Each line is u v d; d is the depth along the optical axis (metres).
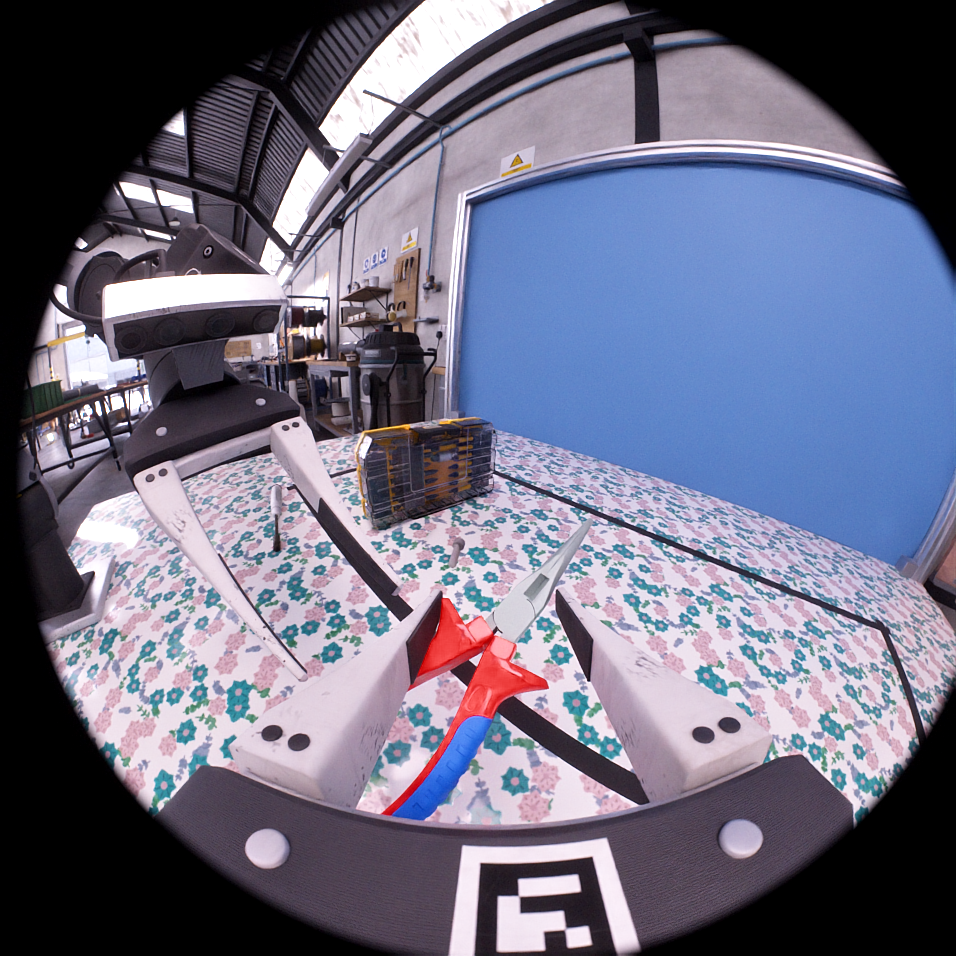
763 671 0.196
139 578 0.191
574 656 0.233
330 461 0.599
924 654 0.122
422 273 2.163
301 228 4.207
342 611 0.249
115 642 0.113
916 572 0.256
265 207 4.020
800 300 0.363
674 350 0.571
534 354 0.806
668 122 0.711
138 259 0.056
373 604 0.265
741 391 0.504
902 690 0.105
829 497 0.420
